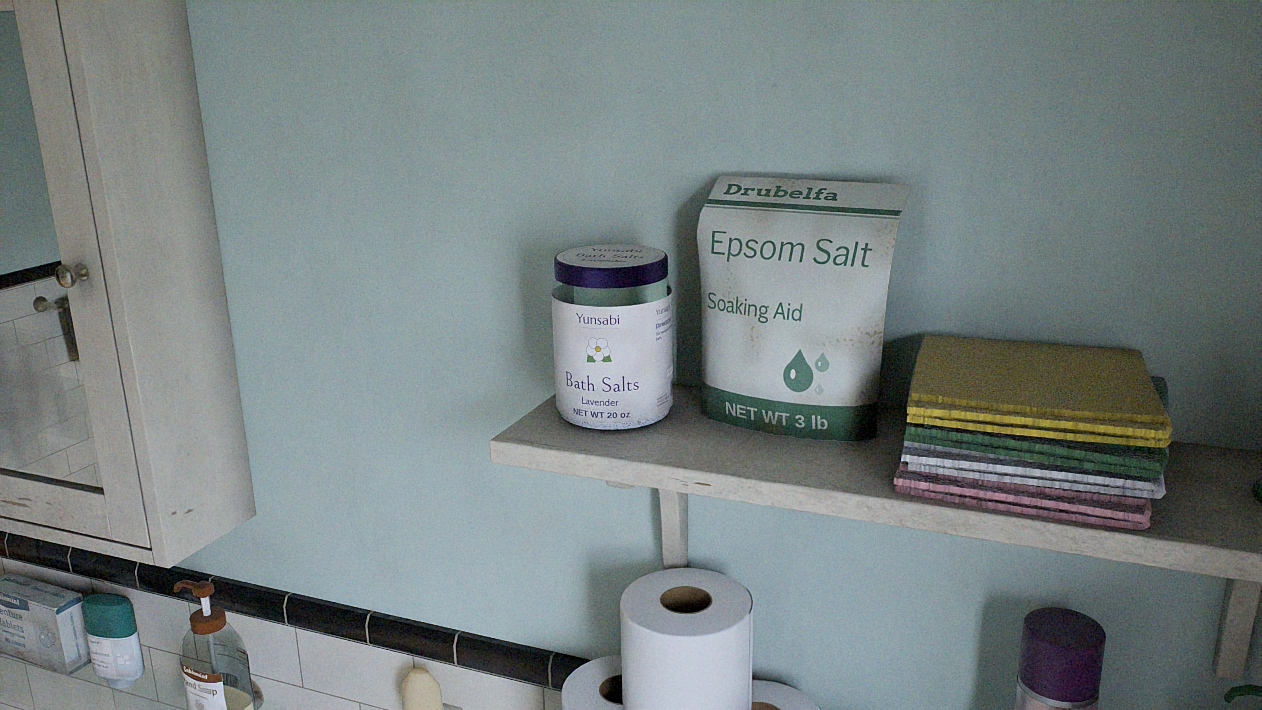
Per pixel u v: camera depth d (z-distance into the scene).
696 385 0.898
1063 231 0.752
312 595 1.148
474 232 0.938
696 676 0.828
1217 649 0.784
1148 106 0.710
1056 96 0.729
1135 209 0.731
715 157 0.834
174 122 0.987
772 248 0.772
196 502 1.060
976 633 0.865
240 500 1.118
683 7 0.810
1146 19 0.696
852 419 0.764
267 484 1.125
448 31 0.892
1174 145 0.710
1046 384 0.681
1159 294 0.740
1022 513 0.656
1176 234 0.725
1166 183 0.719
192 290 1.028
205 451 1.064
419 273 0.973
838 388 0.758
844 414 0.763
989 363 0.722
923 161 0.775
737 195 0.805
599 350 0.774
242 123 1.002
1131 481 0.630
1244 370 0.733
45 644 1.251
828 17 0.772
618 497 0.960
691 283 0.873
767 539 0.914
